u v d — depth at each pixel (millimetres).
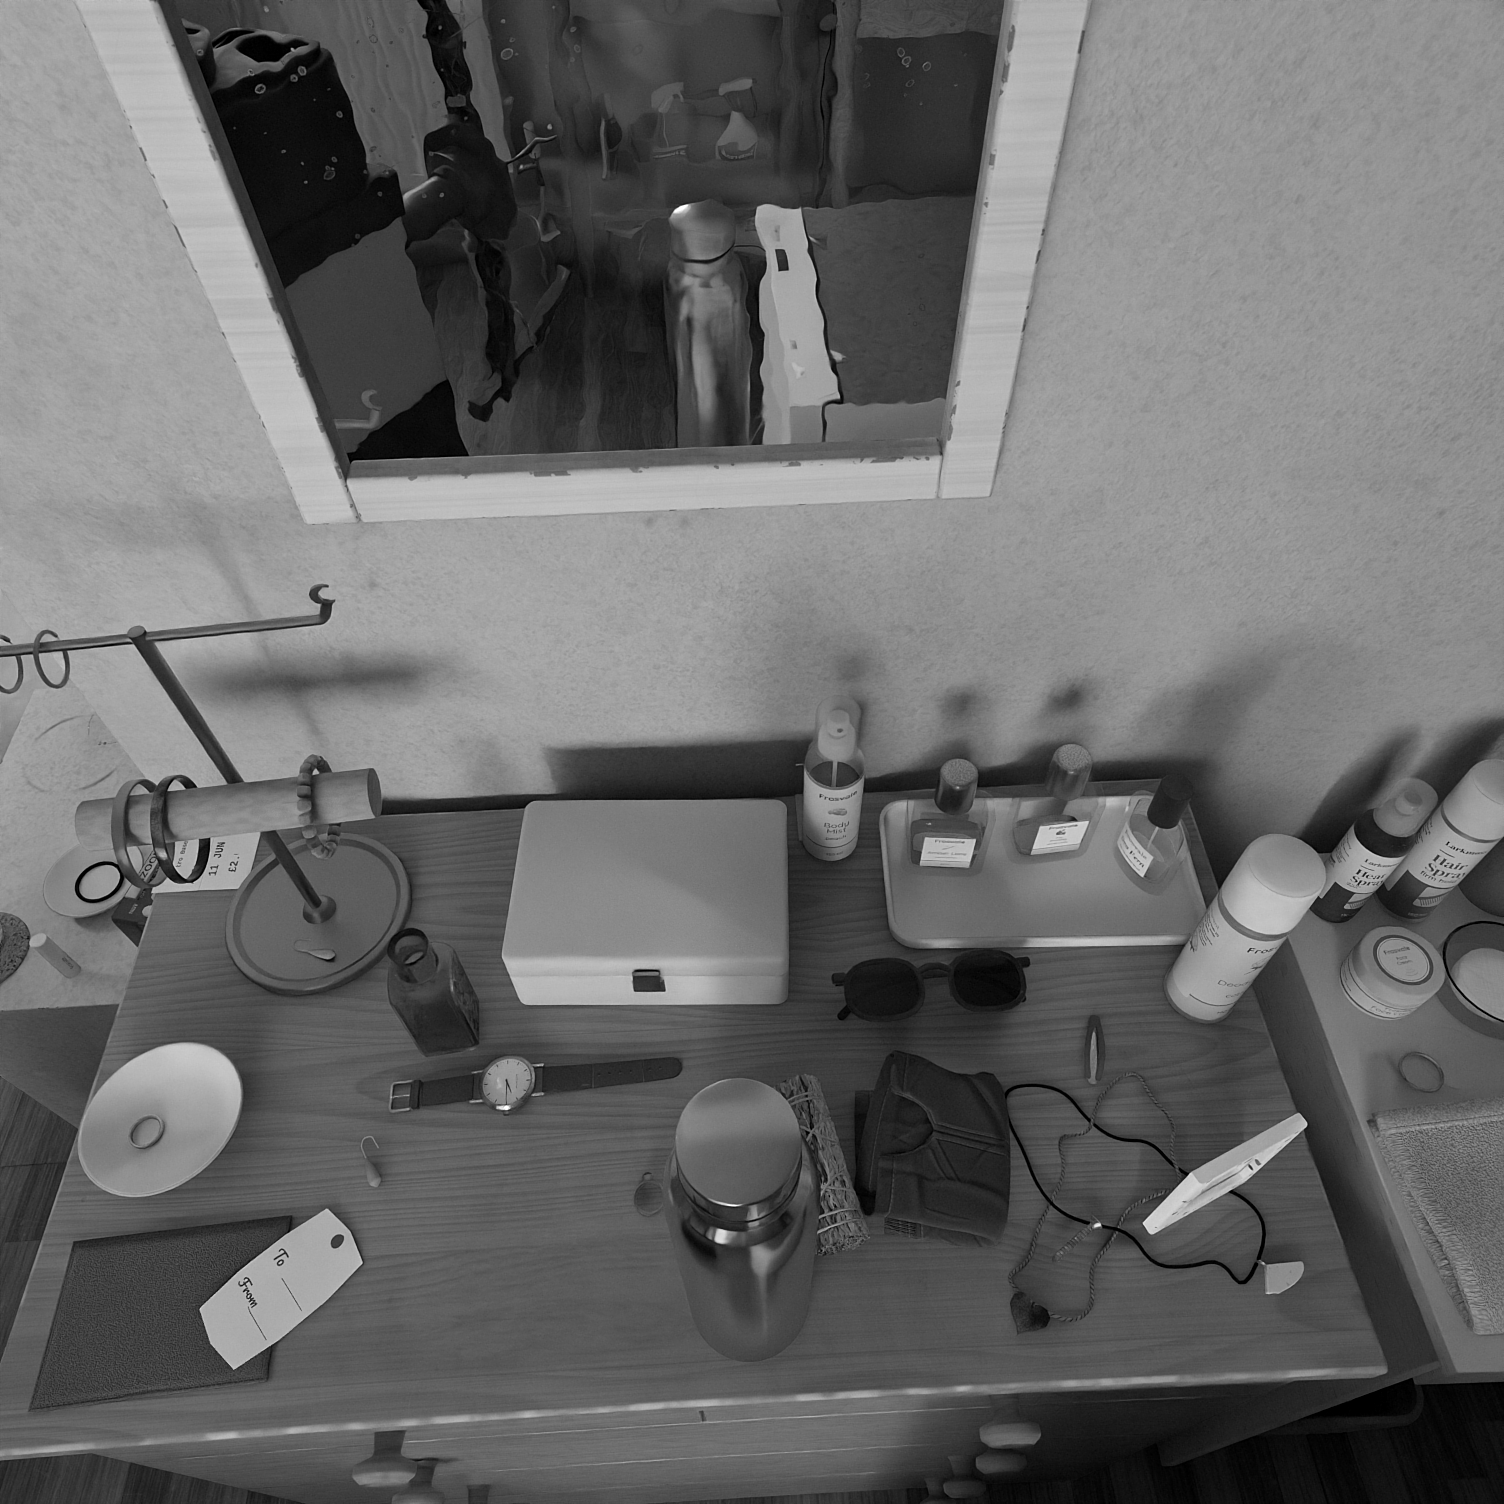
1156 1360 654
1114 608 770
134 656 762
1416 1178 807
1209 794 957
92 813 677
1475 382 639
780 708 838
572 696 816
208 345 583
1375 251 573
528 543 698
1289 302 593
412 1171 724
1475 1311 756
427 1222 705
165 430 622
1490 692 864
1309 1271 682
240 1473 859
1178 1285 678
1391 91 513
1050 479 678
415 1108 746
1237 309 594
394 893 840
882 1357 656
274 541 687
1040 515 700
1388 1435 1369
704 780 906
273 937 820
